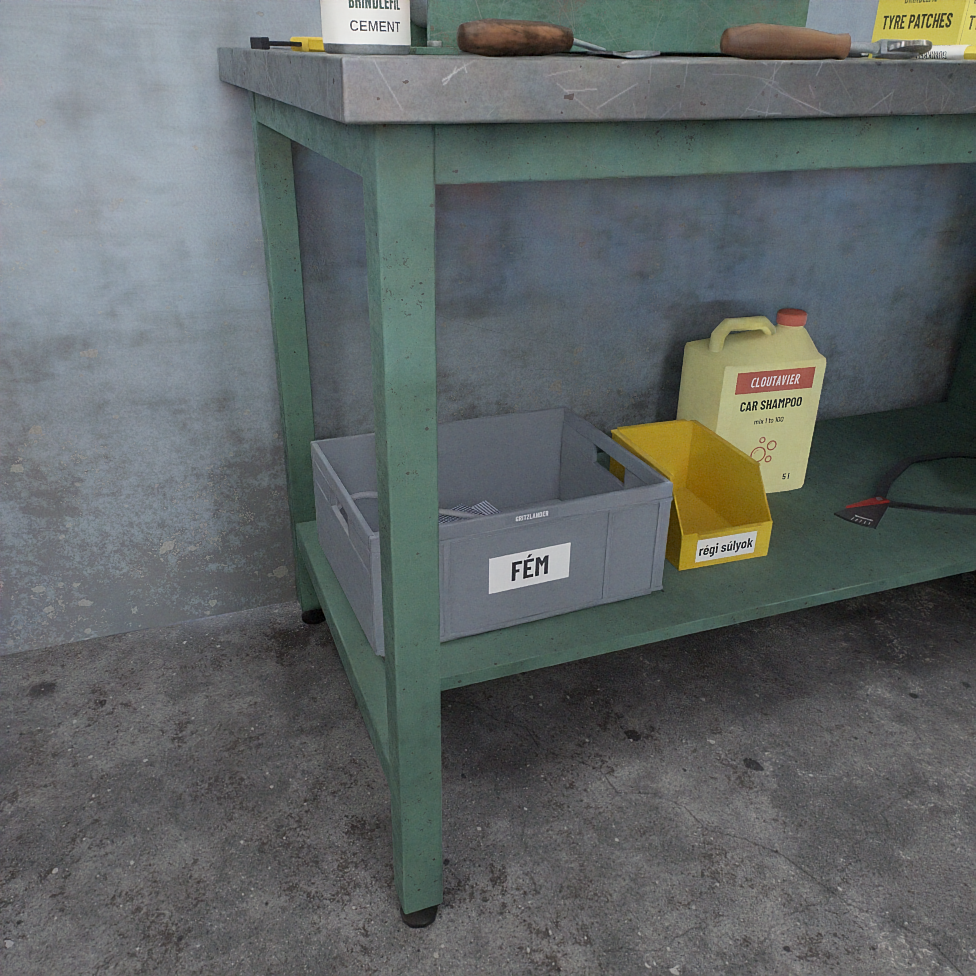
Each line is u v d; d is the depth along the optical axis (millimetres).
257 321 1369
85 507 1394
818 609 1598
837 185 1646
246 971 962
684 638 1512
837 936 1011
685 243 1582
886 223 1722
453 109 611
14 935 1000
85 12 1137
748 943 1000
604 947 993
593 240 1515
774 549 1335
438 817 944
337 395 1465
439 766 915
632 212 1520
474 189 1406
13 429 1309
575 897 1051
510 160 683
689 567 1279
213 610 1547
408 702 865
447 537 1038
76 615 1462
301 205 1323
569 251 1508
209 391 1388
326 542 1253
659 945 996
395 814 952
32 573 1407
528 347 1555
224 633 1505
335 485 1131
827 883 1074
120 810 1158
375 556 1007
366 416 1499
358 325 1429
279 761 1238
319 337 1414
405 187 661
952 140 823
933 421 1813
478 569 1075
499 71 612
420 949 985
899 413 1851
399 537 784
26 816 1148
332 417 1478
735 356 1396
